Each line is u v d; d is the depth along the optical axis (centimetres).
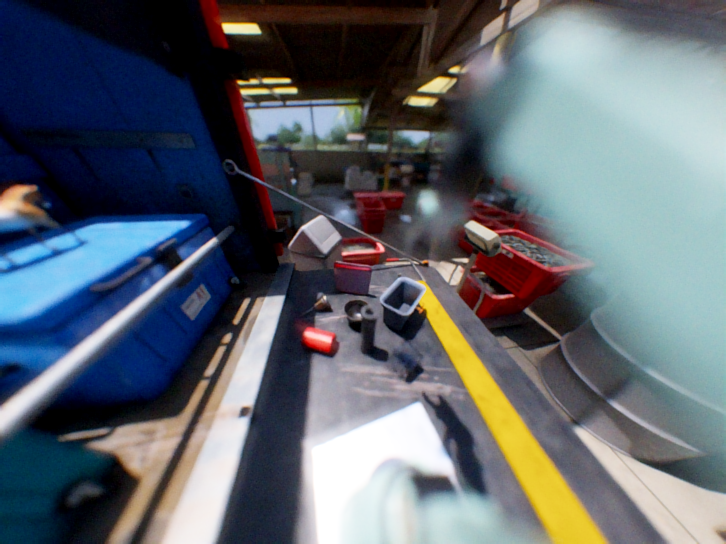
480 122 13.5
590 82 6.6
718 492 87.4
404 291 84.1
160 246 53.4
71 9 32.1
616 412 93.0
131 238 55.7
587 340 104.5
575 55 7.2
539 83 8.6
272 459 43.4
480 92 13.1
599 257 6.0
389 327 75.9
